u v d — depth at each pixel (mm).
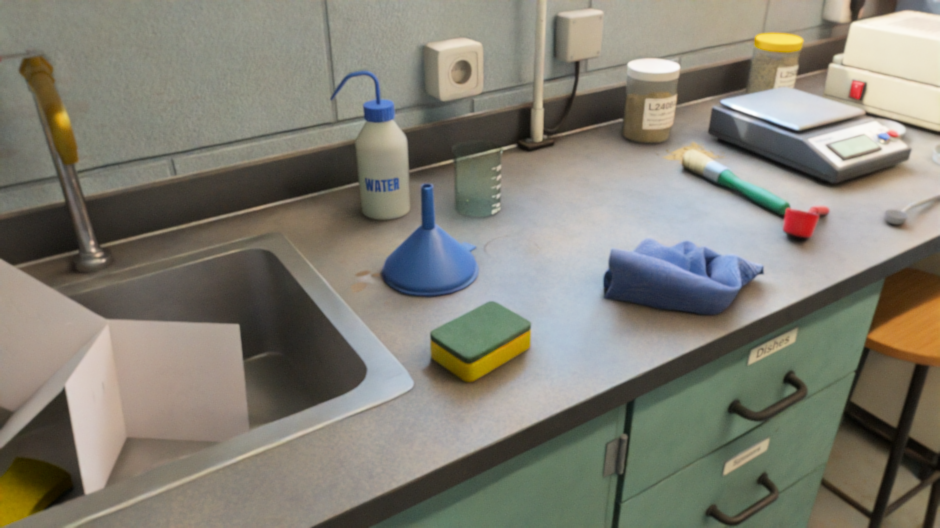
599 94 1381
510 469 734
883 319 1325
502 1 1203
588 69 1365
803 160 1173
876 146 1179
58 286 909
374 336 808
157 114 986
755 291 886
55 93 710
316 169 1127
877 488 1784
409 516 679
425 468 639
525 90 1305
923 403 1744
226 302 1005
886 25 1396
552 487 789
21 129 907
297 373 1030
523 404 711
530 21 1250
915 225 1035
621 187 1158
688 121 1431
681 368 788
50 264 958
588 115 1388
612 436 811
